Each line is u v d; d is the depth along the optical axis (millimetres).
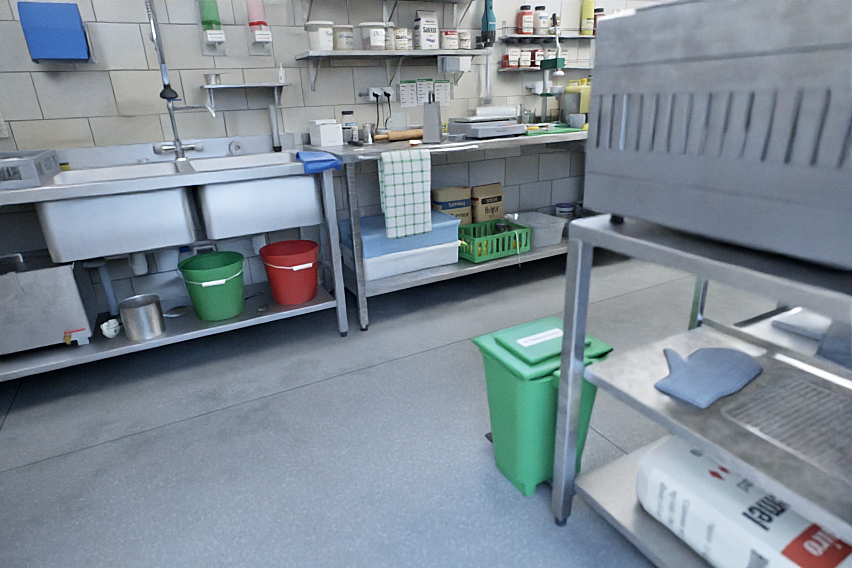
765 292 761
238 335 2611
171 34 2402
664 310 2676
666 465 1170
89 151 2367
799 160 708
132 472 1667
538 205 3744
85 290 2195
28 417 1994
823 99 670
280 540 1384
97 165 2397
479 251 2885
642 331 2460
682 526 1123
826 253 701
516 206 3652
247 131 2680
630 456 1422
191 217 2111
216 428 1872
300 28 2650
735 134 779
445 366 2224
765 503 1041
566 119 3299
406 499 1503
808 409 1000
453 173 3331
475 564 1288
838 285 708
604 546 1322
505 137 2707
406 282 2624
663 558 1114
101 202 1928
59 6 2059
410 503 1488
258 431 1844
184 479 1625
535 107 3473
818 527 979
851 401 1021
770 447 926
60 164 2262
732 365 1178
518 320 2636
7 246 2357
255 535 1403
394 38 2681
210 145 2592
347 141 2696
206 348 2487
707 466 1148
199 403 2033
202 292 2233
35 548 1397
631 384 1138
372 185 3095
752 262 811
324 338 2535
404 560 1307
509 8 3163
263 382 2163
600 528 1376
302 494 1541
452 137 2855
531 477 1459
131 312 2100
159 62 2220
